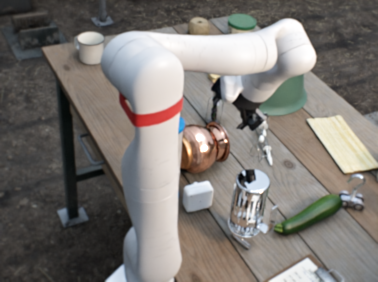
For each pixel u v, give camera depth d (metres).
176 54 0.868
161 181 0.889
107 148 1.525
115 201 2.443
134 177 0.882
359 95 3.337
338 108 1.801
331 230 1.375
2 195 2.396
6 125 2.768
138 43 0.785
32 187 2.457
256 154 1.573
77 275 2.122
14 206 2.358
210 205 1.384
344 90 3.363
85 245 2.236
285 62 0.986
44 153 2.639
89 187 2.492
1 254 2.162
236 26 2.021
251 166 1.531
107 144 1.538
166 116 0.814
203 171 1.493
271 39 0.949
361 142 1.671
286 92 1.717
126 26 3.697
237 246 1.302
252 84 1.103
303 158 1.582
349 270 1.283
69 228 2.296
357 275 1.274
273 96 1.711
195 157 1.410
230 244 1.304
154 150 0.845
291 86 1.718
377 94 3.367
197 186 1.353
